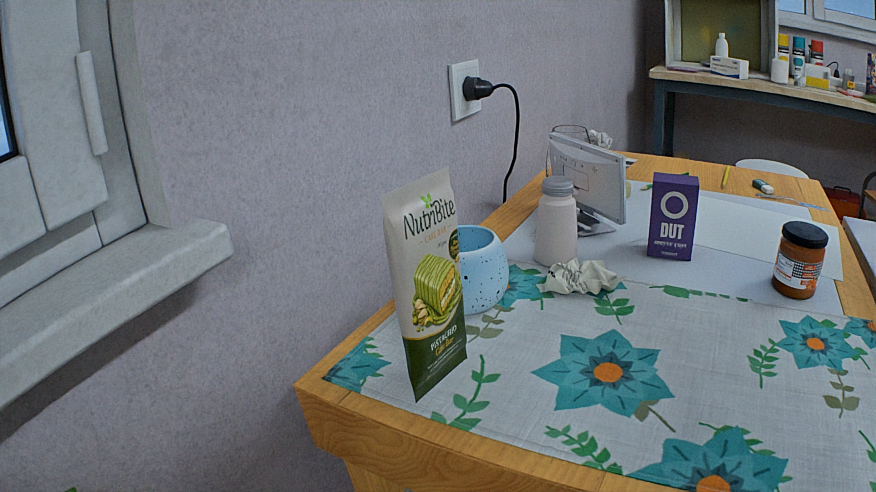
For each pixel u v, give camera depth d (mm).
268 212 453
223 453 430
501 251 532
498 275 524
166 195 349
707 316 505
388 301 656
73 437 282
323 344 552
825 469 293
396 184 632
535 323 527
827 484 280
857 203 1909
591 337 495
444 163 729
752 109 2160
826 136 1996
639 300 549
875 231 655
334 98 505
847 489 268
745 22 1873
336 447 477
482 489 389
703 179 910
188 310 384
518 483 363
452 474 398
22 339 220
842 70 1810
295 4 427
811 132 2035
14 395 207
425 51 637
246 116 408
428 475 417
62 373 275
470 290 514
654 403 401
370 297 620
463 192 794
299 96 461
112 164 336
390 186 621
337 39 489
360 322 609
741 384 401
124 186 351
